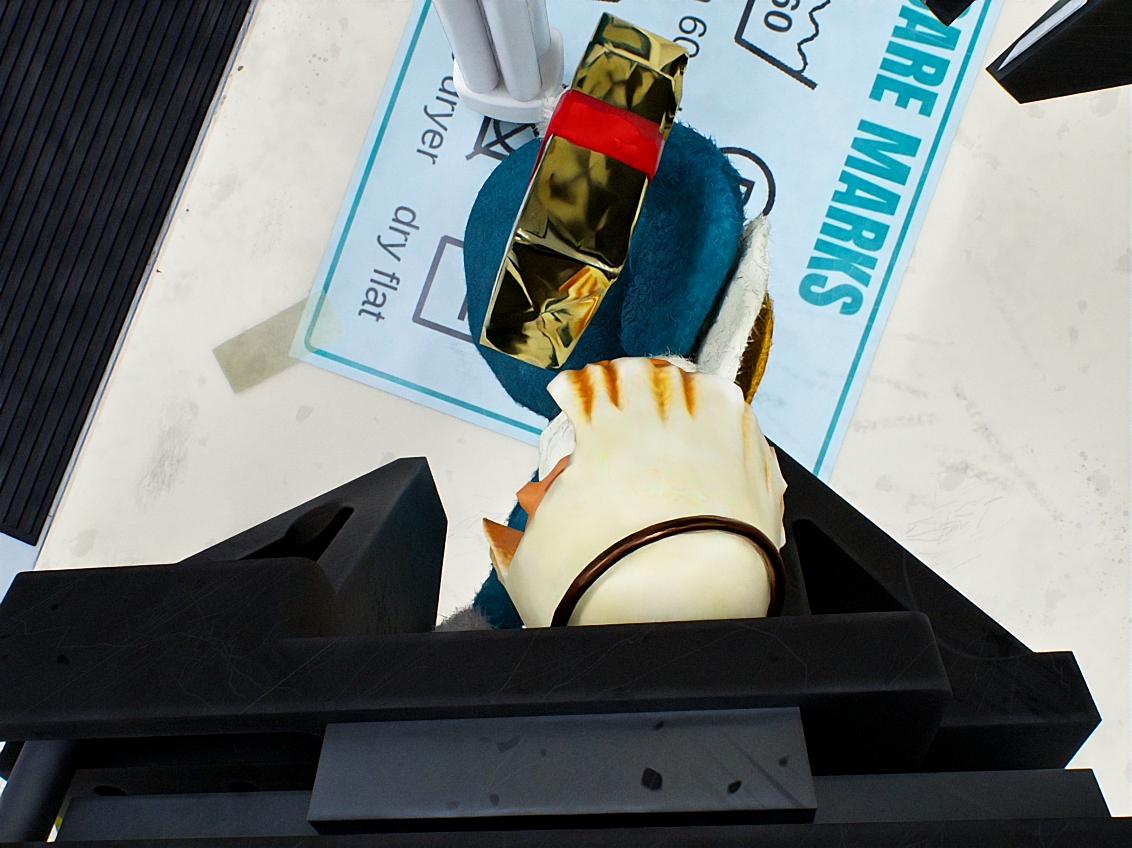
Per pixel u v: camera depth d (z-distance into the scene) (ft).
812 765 0.257
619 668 0.234
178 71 4.111
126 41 4.125
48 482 4.126
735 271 0.398
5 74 4.155
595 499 0.278
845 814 0.227
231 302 1.094
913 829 0.198
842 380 1.050
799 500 0.373
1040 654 0.309
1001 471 1.043
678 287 0.385
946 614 0.325
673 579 0.267
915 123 1.048
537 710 0.233
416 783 0.227
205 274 1.096
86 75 4.137
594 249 0.281
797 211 1.054
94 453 1.101
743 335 0.366
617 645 0.239
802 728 0.225
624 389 0.315
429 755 0.232
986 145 1.047
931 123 1.047
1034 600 1.040
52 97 4.152
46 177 4.143
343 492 0.382
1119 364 1.037
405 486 0.382
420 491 0.405
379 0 1.087
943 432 1.047
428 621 0.404
